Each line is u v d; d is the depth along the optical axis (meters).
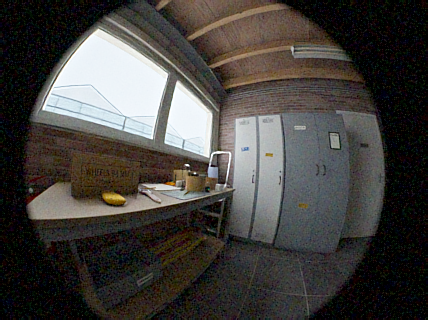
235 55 1.133
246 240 1.283
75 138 0.417
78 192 0.235
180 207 0.410
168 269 0.562
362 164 0.698
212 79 1.673
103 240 0.550
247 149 1.401
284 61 1.084
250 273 0.716
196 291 0.538
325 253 0.659
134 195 0.414
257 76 1.515
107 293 0.190
